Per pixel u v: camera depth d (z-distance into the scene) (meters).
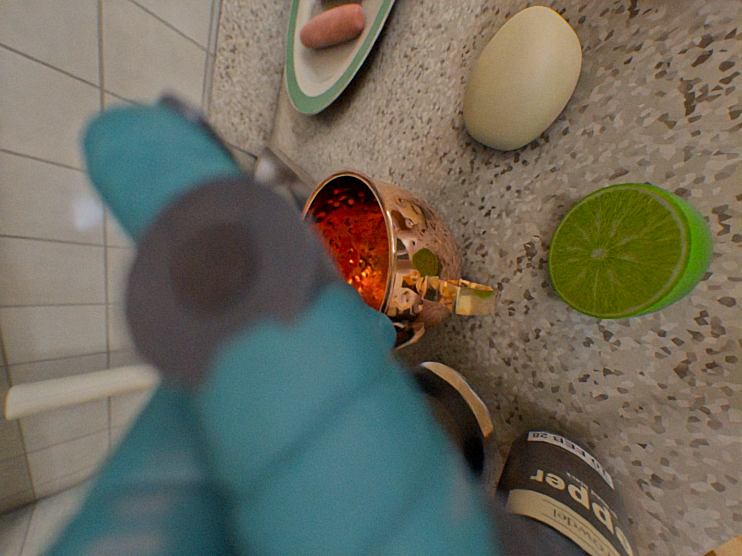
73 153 0.304
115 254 0.378
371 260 0.195
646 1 0.105
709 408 0.090
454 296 0.082
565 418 0.120
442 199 0.174
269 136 0.431
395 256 0.083
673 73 0.098
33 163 0.288
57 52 0.264
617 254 0.088
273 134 0.422
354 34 0.241
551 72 0.102
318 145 0.307
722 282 0.089
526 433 0.121
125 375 0.417
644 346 0.102
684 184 0.096
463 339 0.160
